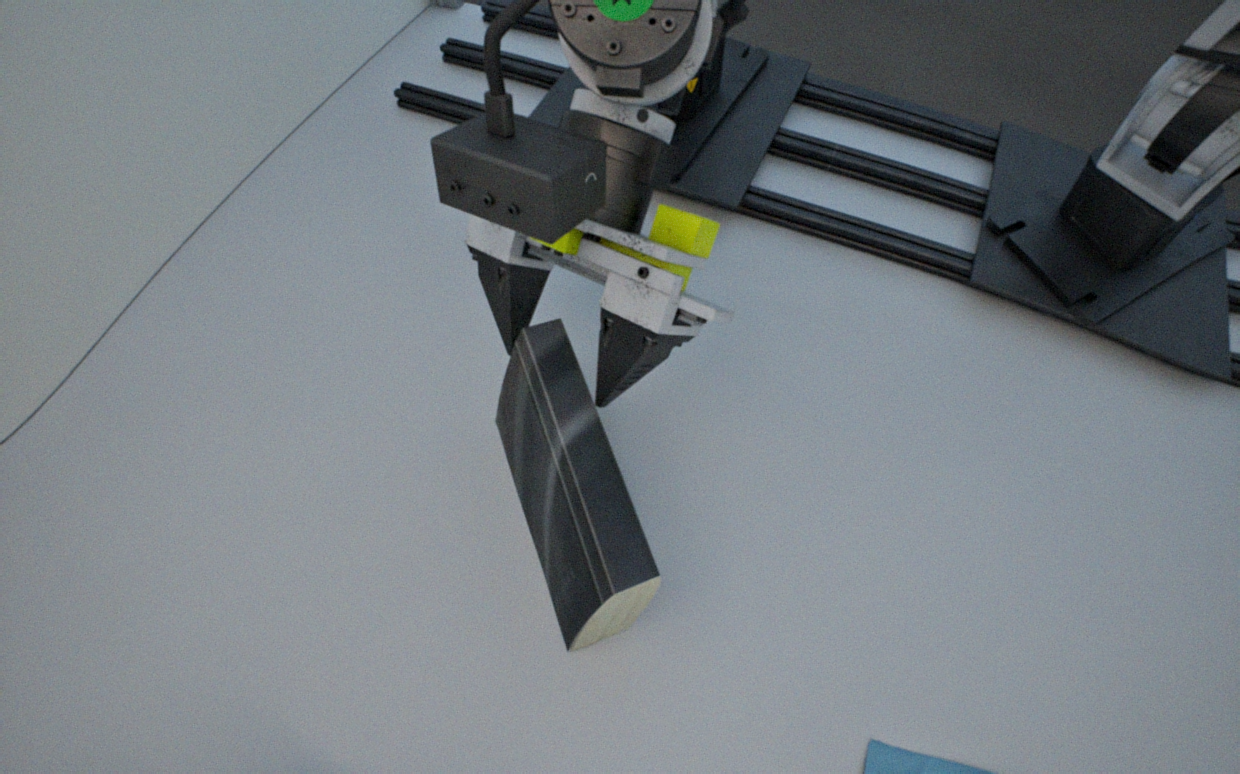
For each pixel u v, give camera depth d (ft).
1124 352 1.734
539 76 2.271
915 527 1.505
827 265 1.896
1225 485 1.531
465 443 1.629
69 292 1.672
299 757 1.279
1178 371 1.701
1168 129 1.389
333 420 1.667
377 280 1.893
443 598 1.442
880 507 1.530
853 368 1.721
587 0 0.851
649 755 1.284
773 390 1.691
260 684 1.351
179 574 1.469
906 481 1.561
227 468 1.604
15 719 1.318
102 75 1.553
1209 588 1.406
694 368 1.728
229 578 1.466
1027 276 1.758
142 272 1.879
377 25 2.397
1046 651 1.355
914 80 6.704
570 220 0.969
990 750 1.262
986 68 6.849
